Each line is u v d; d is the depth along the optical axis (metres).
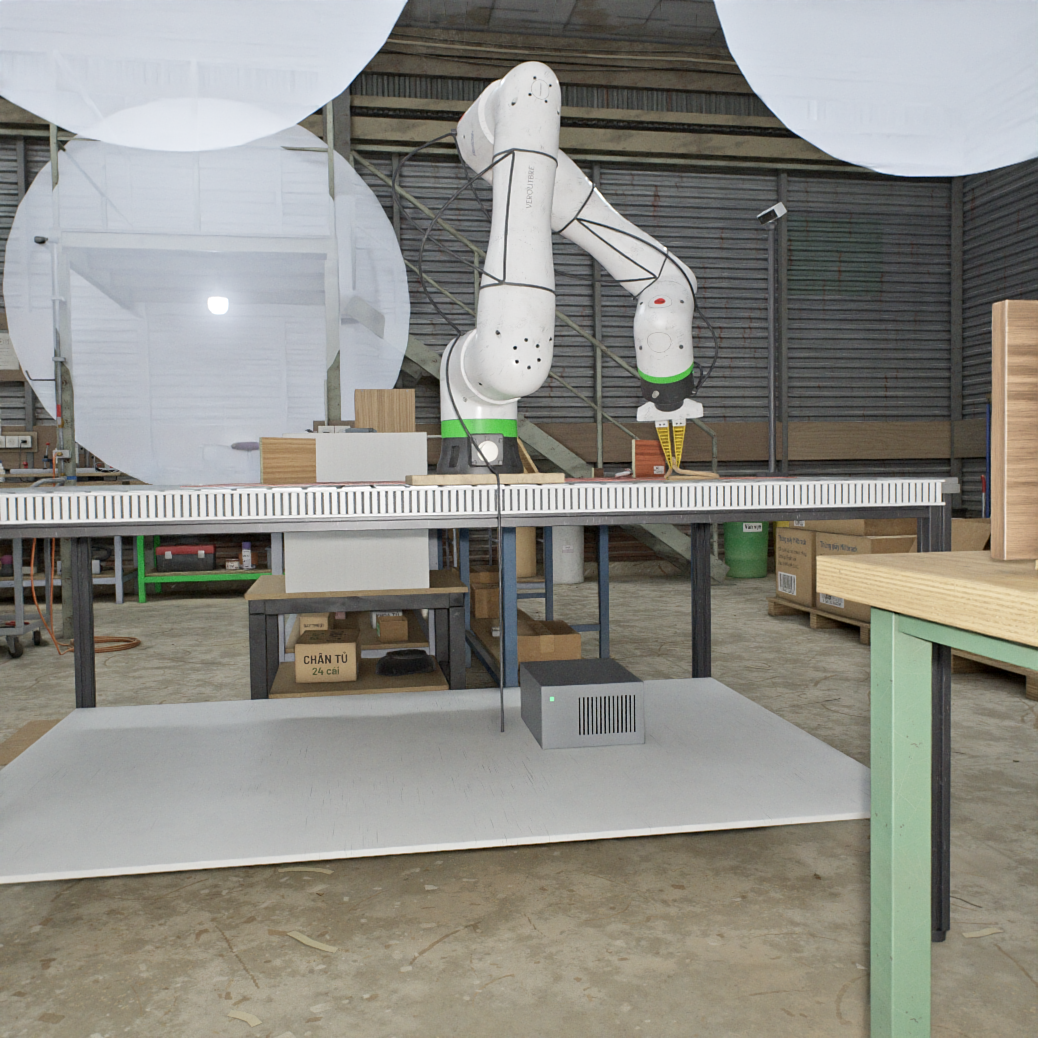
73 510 1.485
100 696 3.913
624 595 6.888
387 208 7.803
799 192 8.407
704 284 8.266
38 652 4.932
